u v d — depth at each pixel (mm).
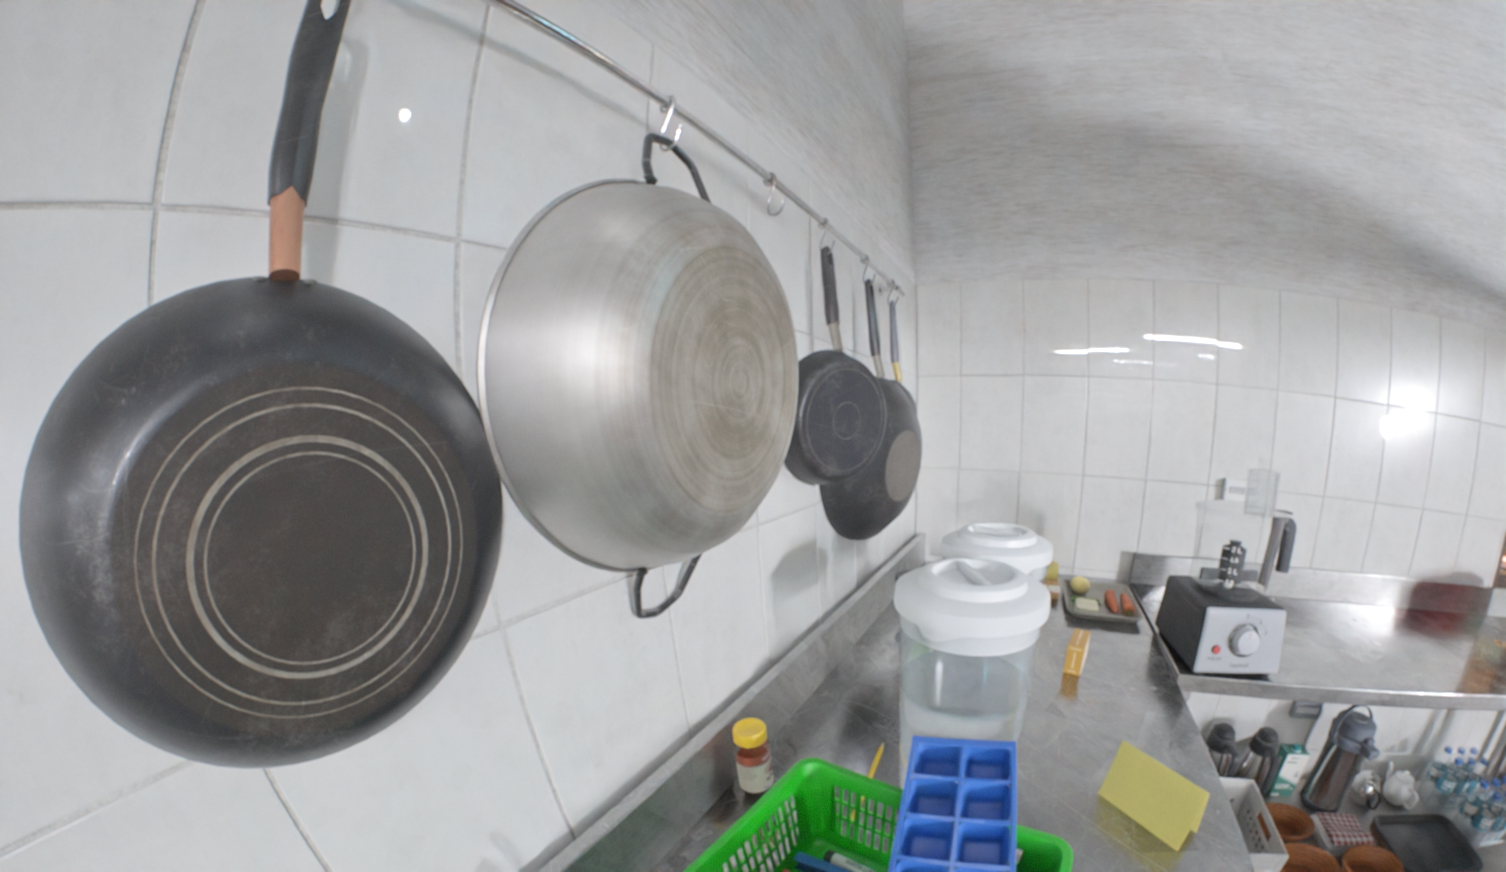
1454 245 640
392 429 184
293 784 172
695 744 528
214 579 110
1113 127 1015
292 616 147
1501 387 667
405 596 208
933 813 405
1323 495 1041
